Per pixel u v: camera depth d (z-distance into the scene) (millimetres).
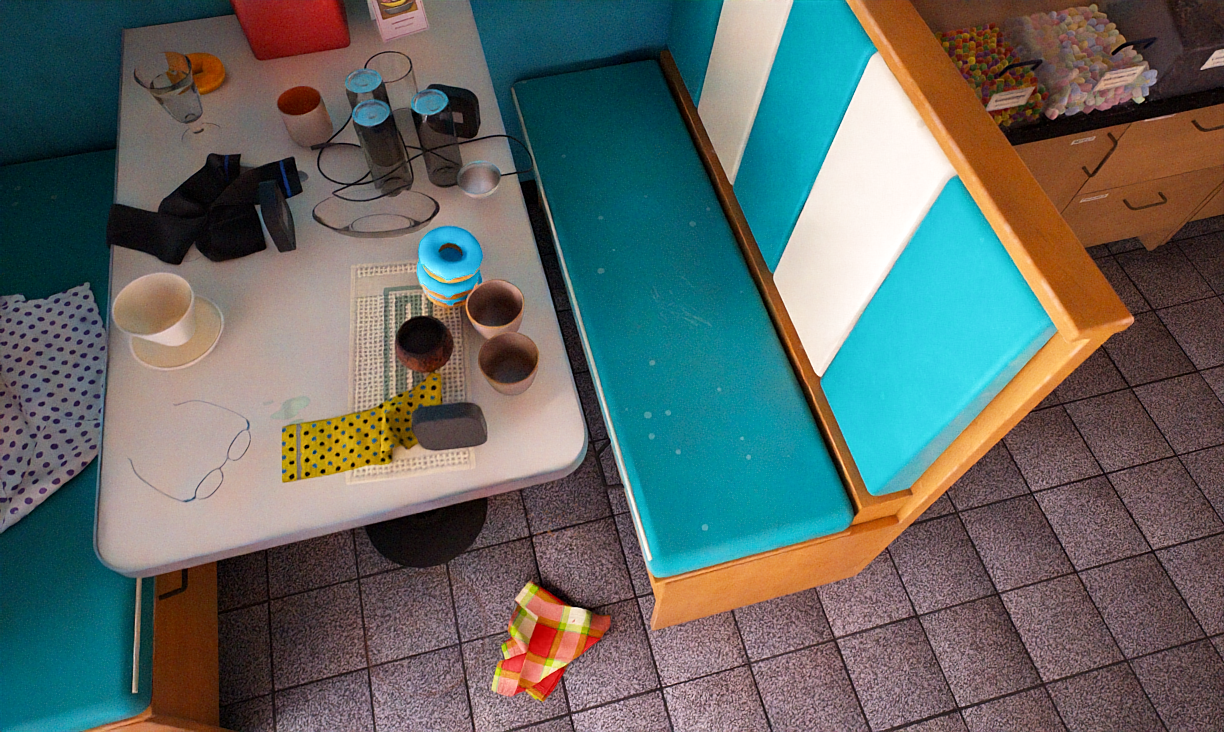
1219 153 1942
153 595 1357
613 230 1696
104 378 1206
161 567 1072
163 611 1475
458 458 1148
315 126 1412
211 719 1572
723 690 1704
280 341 1246
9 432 1427
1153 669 1737
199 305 1270
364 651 1734
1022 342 960
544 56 1938
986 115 1038
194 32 1607
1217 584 1832
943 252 1070
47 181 1745
